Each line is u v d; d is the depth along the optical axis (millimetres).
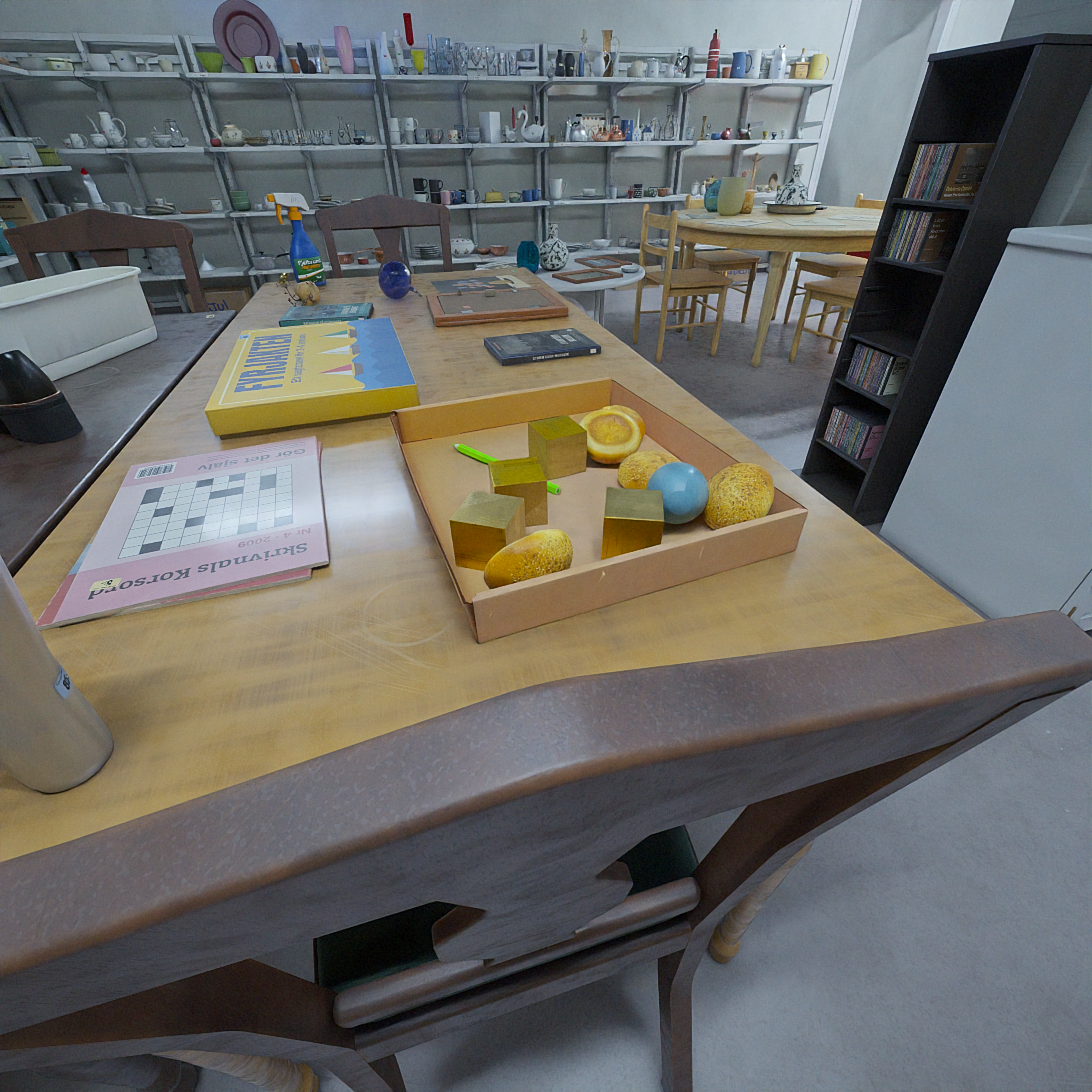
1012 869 968
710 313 4234
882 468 1760
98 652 407
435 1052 782
